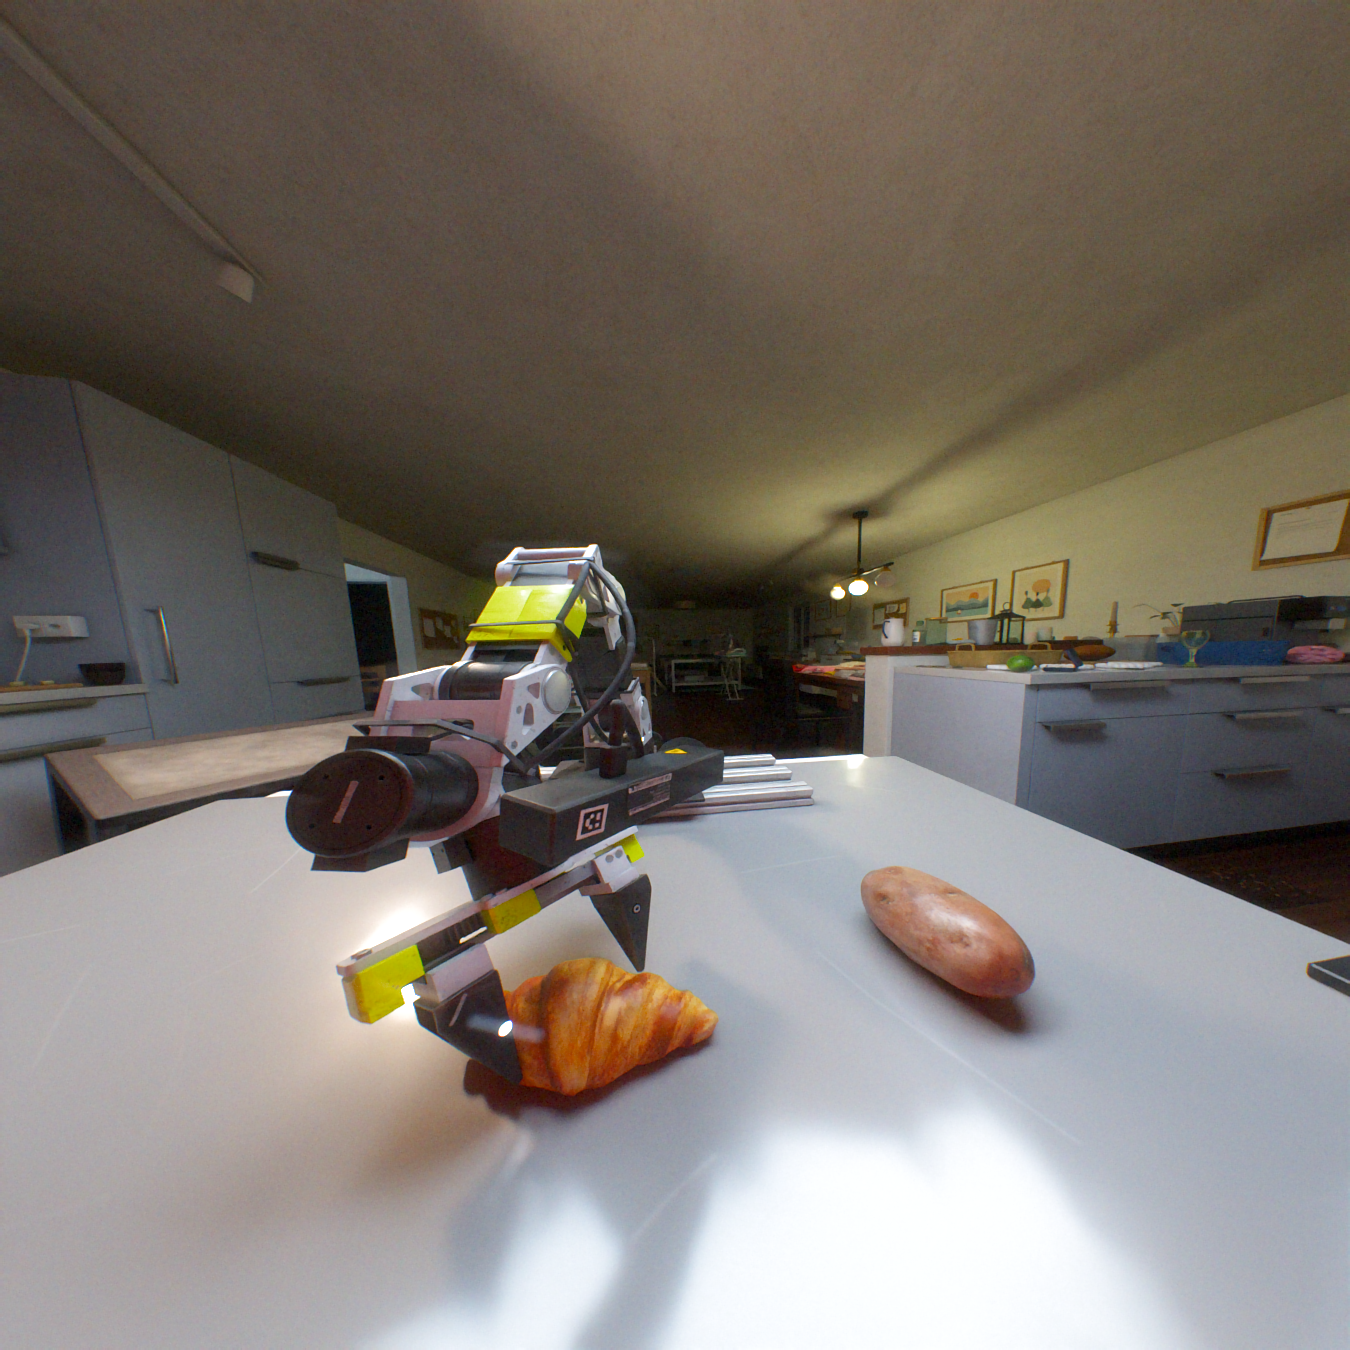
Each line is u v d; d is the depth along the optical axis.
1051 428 1.941
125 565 1.276
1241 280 1.161
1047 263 1.100
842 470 2.368
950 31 0.682
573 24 0.668
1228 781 1.349
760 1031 0.208
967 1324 0.117
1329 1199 0.142
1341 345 1.423
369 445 2.005
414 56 0.702
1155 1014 0.214
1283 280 1.163
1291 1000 0.221
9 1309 0.123
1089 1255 0.130
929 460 2.257
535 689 0.244
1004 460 2.270
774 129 0.807
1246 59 0.720
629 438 1.976
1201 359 1.483
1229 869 1.321
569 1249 0.133
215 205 0.929
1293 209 0.972
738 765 0.635
